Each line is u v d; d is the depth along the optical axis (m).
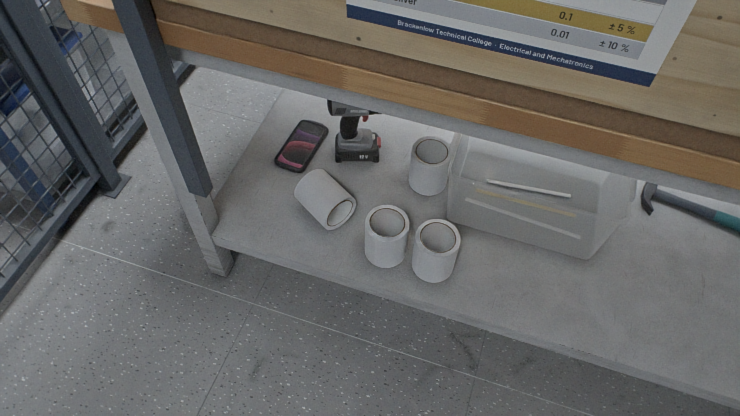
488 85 0.733
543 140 0.825
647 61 0.617
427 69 0.745
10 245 1.644
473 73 0.726
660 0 0.561
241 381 1.432
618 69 0.636
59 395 1.402
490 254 1.406
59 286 1.573
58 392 1.407
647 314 1.322
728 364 1.257
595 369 1.470
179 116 0.962
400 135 1.627
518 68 0.678
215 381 1.431
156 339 1.491
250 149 1.584
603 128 0.726
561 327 1.298
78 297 1.555
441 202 1.494
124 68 0.997
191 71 2.082
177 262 1.624
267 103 1.996
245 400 1.405
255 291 1.577
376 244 1.301
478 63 0.691
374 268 1.376
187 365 1.453
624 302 1.338
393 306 1.560
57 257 1.625
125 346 1.478
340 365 1.461
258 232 1.428
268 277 1.603
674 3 0.559
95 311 1.532
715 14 0.555
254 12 0.744
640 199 1.514
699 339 1.289
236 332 1.507
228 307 1.547
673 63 0.609
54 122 1.476
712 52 0.586
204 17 0.802
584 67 0.648
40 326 1.504
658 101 0.651
